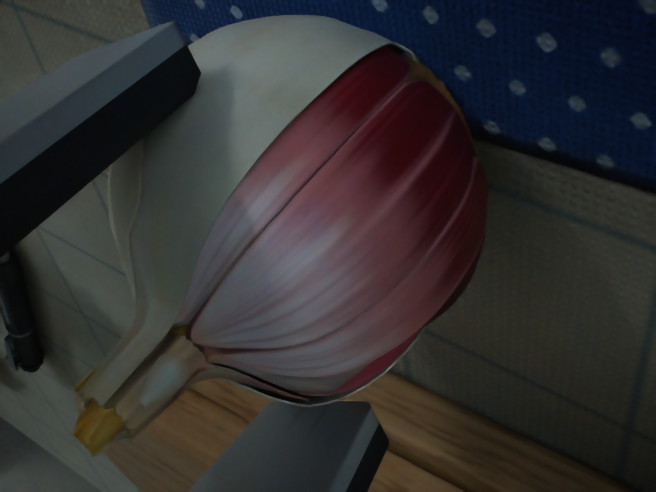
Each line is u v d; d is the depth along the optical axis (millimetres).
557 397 179
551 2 116
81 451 545
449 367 198
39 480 660
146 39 105
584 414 177
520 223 150
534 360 175
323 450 127
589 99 123
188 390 222
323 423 133
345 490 122
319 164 109
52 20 202
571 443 188
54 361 427
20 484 660
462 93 137
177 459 215
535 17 119
